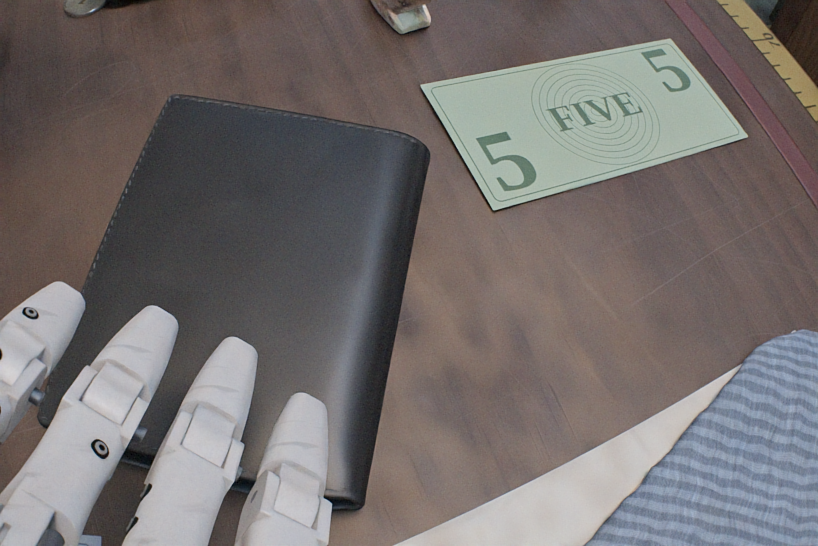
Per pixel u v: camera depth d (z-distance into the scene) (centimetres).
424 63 29.5
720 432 21.9
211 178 22.9
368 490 20.6
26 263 22.9
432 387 22.4
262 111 24.6
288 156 23.6
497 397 22.5
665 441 22.2
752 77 32.2
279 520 12.0
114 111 26.7
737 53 33.0
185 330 20.1
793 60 33.6
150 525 10.1
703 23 33.8
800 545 20.1
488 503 20.7
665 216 26.9
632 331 24.2
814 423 22.1
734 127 29.8
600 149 28.1
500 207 25.9
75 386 11.6
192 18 29.8
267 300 20.9
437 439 21.6
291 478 13.5
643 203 27.1
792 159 29.6
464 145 27.2
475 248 25.2
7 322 11.7
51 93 26.9
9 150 25.3
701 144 29.0
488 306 24.1
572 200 26.7
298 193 22.9
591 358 23.5
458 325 23.6
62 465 9.8
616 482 21.4
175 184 22.6
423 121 27.8
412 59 29.6
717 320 24.8
